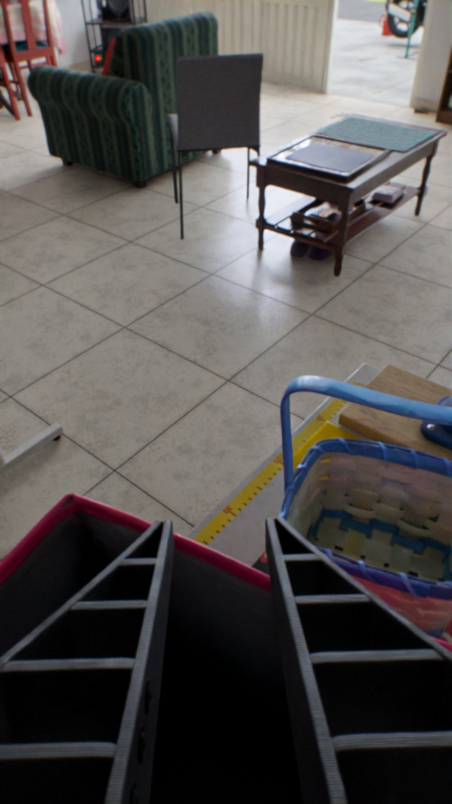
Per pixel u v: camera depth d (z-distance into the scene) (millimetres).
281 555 114
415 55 6219
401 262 2714
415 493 565
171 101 3313
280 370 2113
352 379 821
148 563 112
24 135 4354
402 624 90
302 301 2471
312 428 746
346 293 2513
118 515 302
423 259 2732
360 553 595
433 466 548
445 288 2526
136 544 121
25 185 3572
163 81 3203
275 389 2031
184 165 3780
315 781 69
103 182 3581
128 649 99
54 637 93
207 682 393
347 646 100
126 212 3225
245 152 3948
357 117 3001
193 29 3225
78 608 97
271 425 1893
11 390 2060
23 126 4533
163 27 3075
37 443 1791
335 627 99
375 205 2858
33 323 2387
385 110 4647
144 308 2457
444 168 3634
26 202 3366
